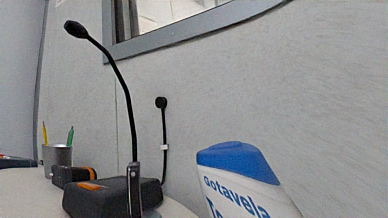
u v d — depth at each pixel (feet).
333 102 0.816
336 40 0.841
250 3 1.167
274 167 0.869
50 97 2.428
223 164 0.651
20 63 2.906
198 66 1.317
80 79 2.128
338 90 0.815
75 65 2.259
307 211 0.838
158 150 1.307
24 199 1.097
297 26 0.924
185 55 1.404
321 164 0.820
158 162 1.262
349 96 0.806
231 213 0.628
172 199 1.044
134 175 0.602
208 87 1.229
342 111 0.808
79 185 0.969
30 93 2.835
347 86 0.810
